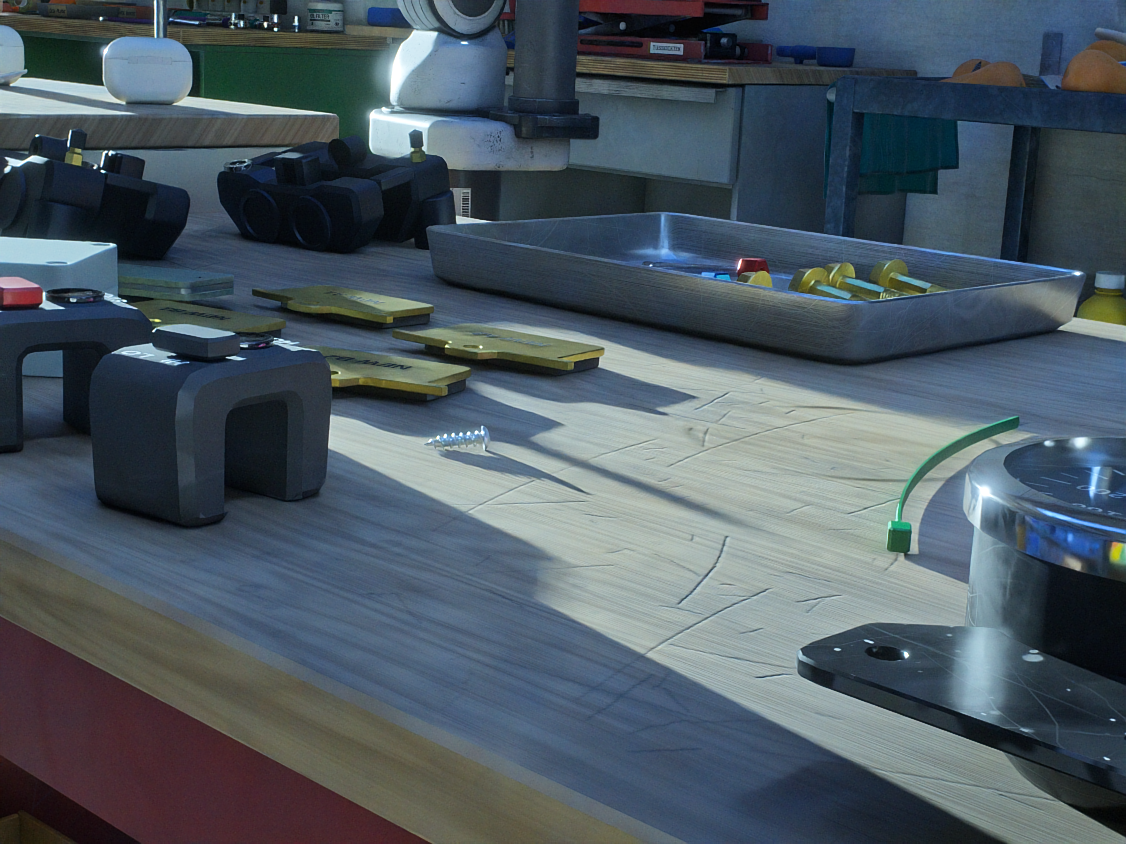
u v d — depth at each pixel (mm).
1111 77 2083
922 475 549
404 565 442
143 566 431
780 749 341
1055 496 338
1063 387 713
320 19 3640
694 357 738
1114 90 2088
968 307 778
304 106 3557
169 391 454
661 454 569
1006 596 320
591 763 330
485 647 388
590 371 698
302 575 430
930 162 2577
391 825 395
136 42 1239
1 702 518
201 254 965
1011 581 318
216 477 465
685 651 391
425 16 1533
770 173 2589
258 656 380
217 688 392
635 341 768
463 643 389
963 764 338
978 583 331
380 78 3678
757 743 343
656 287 793
